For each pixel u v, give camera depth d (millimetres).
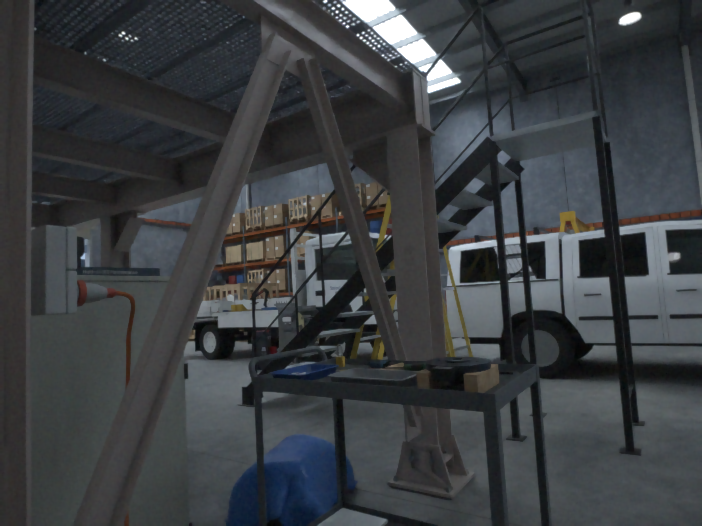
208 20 2171
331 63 2177
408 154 2684
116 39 2270
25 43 1006
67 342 1413
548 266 5495
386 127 2893
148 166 3863
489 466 1175
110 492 1145
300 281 7899
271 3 1844
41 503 1311
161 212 21945
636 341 4869
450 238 4404
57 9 2014
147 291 1651
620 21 10687
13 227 1000
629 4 10461
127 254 4756
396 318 6988
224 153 1533
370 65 2481
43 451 1329
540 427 1578
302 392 1545
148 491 1581
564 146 3704
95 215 4983
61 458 1367
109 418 1496
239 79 2748
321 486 2247
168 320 1327
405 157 2694
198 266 1431
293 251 7860
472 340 6419
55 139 3266
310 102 1980
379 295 2325
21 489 928
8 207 1018
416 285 2621
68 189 4389
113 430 1154
